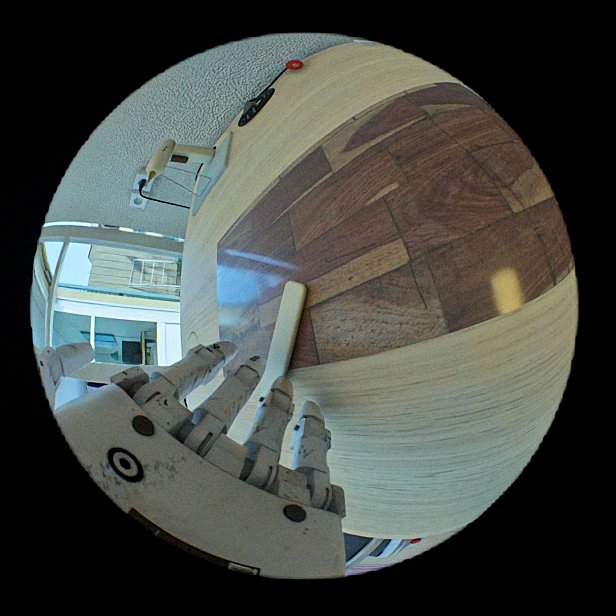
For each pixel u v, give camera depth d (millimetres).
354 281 110
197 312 287
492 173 54
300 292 127
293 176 156
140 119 232
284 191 162
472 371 64
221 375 215
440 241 78
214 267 252
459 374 69
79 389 2062
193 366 75
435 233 80
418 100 74
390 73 82
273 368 140
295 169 156
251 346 173
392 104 89
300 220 144
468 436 58
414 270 87
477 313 66
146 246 728
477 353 64
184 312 346
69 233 394
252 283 180
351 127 116
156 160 243
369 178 106
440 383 74
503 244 56
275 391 99
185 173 517
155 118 265
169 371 62
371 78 98
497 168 50
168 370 62
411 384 83
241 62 188
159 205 602
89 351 59
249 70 228
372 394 97
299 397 131
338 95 127
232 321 201
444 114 63
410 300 88
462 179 67
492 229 60
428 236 83
